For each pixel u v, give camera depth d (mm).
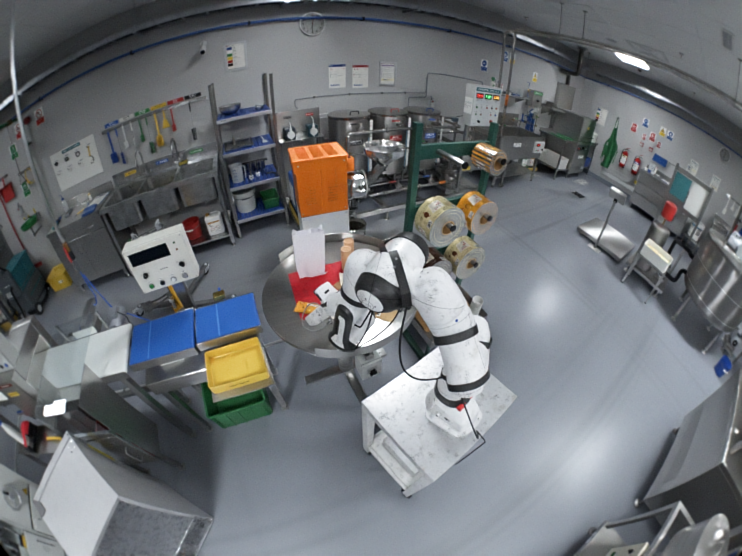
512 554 888
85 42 1212
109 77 1651
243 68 2406
